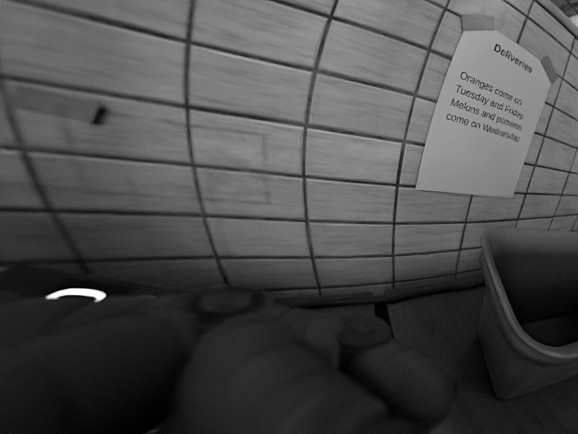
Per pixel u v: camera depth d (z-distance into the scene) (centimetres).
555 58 27.1
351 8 10.6
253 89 7.7
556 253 20.6
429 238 24.0
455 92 20.0
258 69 7.6
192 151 5.5
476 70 20.5
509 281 18.8
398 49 14.8
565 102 31.6
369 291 19.9
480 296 24.9
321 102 12.0
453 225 25.8
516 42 22.3
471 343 17.3
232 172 7.9
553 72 27.6
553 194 38.0
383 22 12.9
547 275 20.7
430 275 25.8
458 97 20.4
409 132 18.5
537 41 24.1
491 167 26.6
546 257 20.1
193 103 5.0
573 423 10.6
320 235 14.6
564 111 32.2
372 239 18.9
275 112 9.5
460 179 24.2
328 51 10.9
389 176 18.5
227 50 5.7
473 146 23.8
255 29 6.5
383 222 19.3
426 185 21.5
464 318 20.4
